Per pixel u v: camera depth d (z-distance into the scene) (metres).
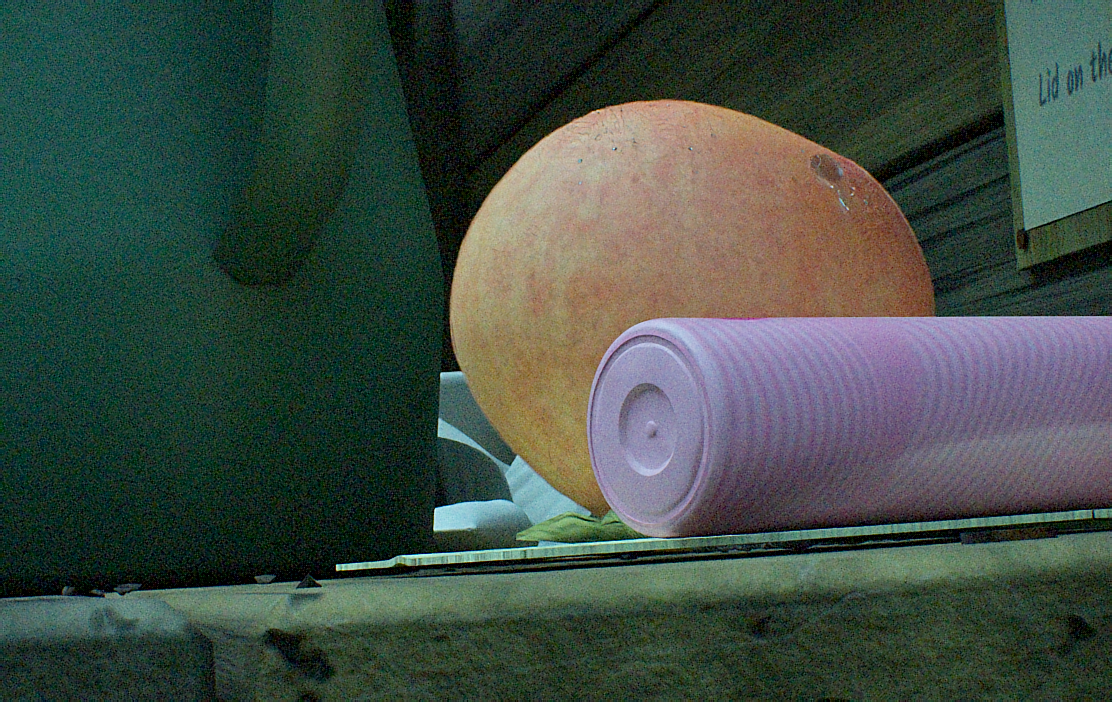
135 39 0.547
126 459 0.537
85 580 0.538
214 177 0.545
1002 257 0.779
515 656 0.188
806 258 0.436
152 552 0.538
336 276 0.556
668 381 0.301
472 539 0.694
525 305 0.441
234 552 0.543
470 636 0.187
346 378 0.558
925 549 0.224
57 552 0.538
